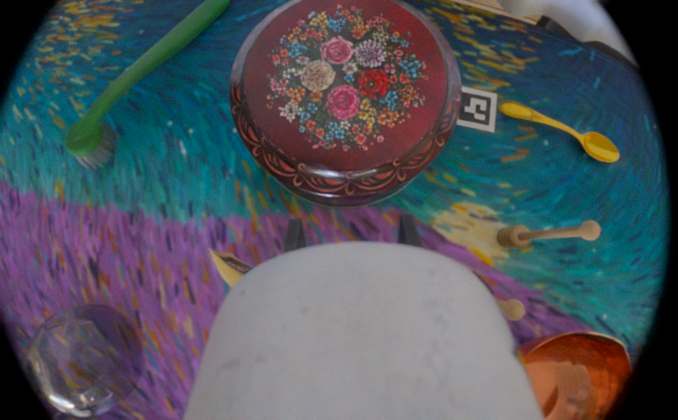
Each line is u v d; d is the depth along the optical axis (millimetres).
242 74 232
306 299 57
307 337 50
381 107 217
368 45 224
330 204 273
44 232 298
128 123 309
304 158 216
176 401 268
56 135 314
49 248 296
